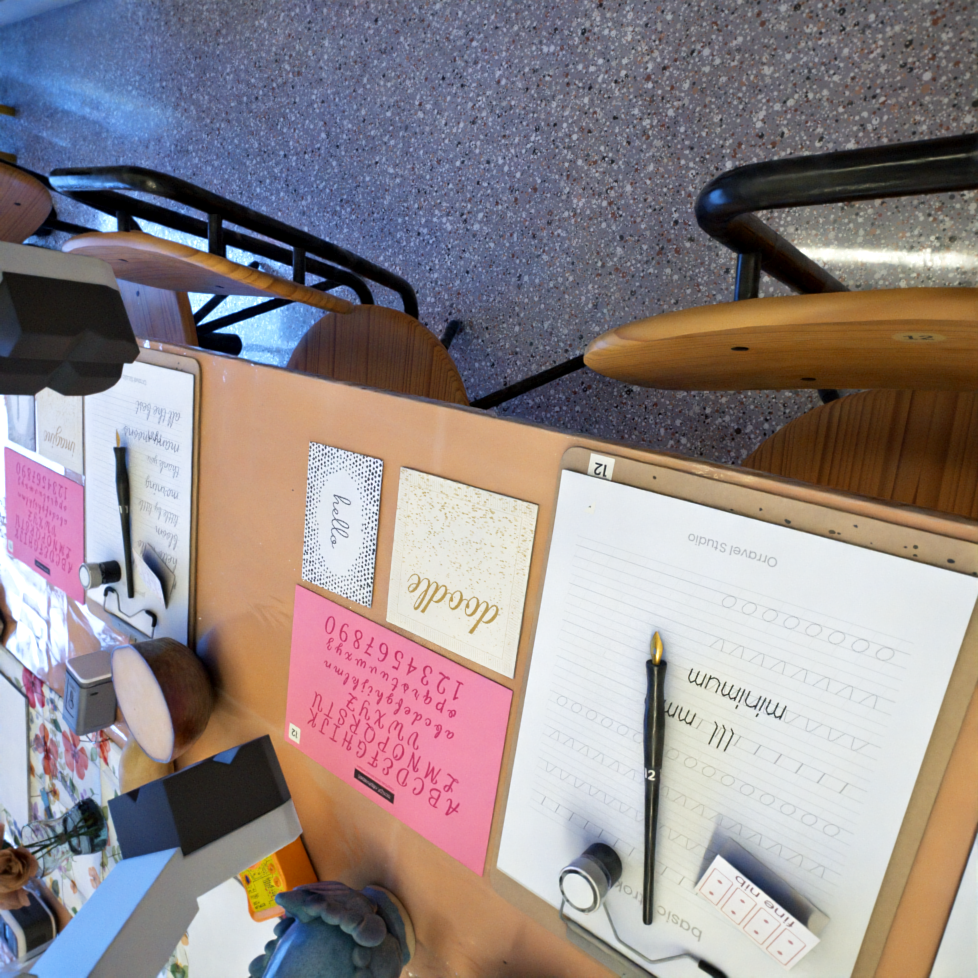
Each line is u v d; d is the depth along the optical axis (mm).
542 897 504
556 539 462
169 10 1909
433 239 1461
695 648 413
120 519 796
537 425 480
